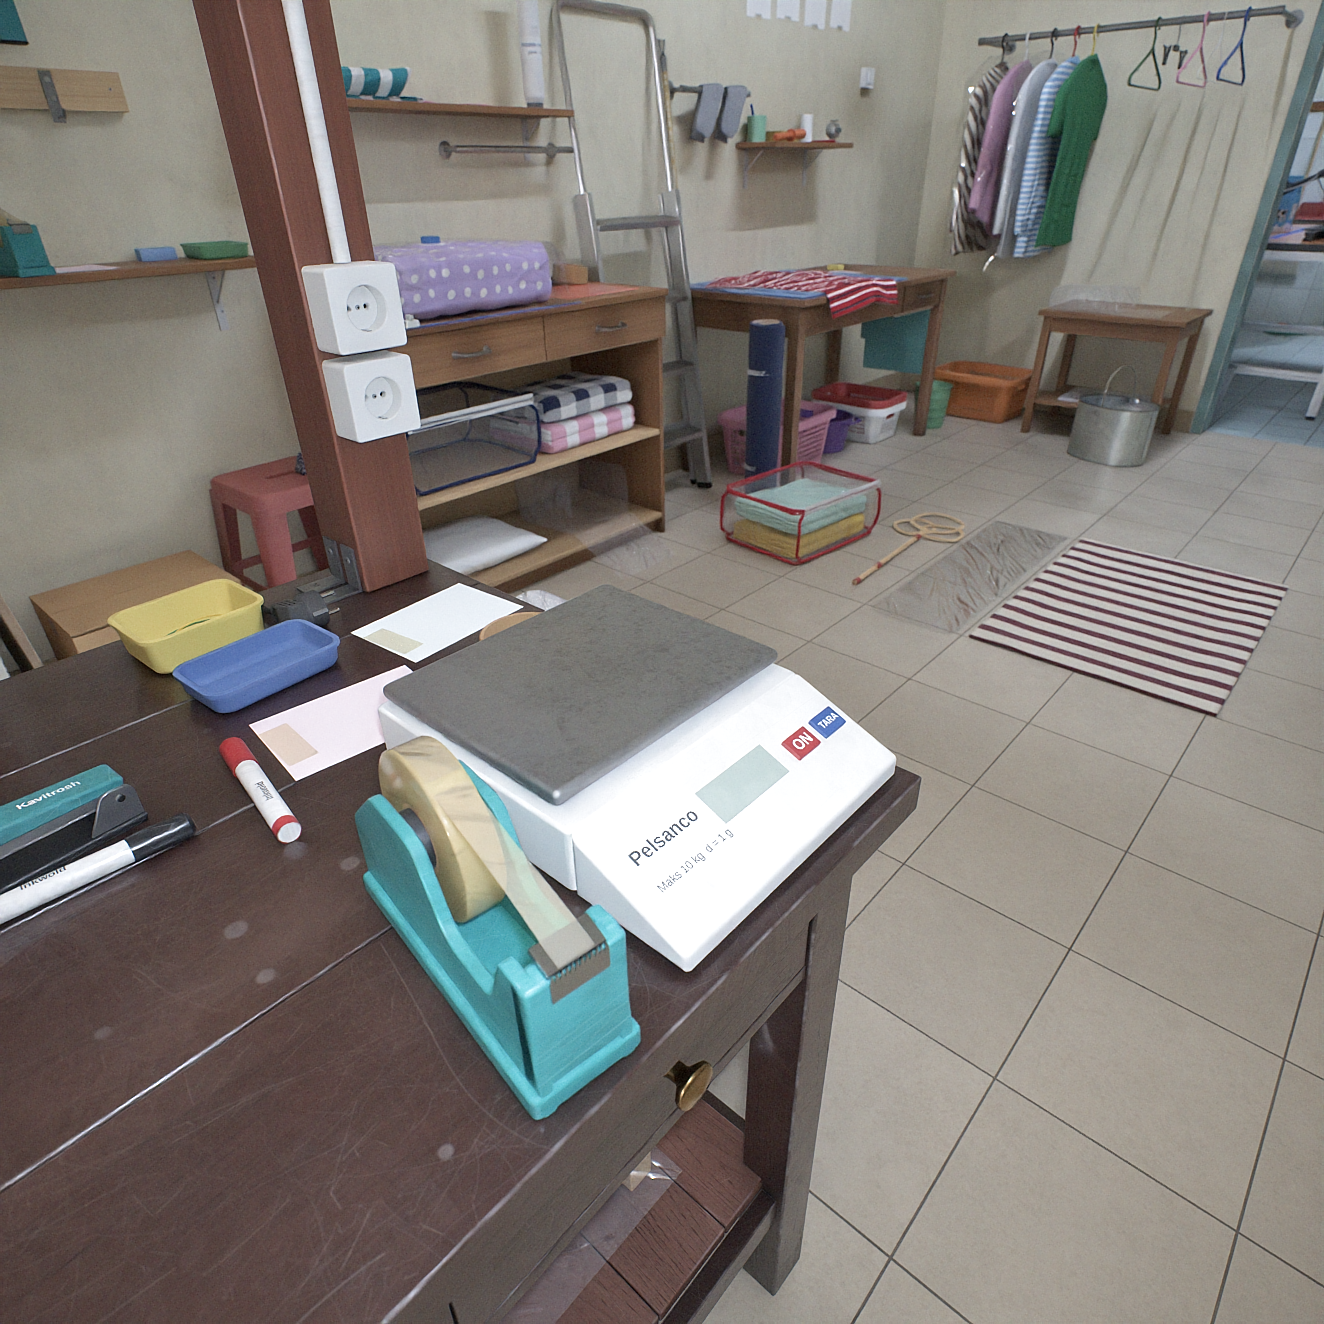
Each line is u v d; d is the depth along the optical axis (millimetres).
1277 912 1425
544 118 2450
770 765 564
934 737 1876
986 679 2085
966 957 1353
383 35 2138
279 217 720
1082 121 3504
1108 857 1544
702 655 627
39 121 1704
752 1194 846
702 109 2904
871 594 2510
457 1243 351
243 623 790
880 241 4192
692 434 3188
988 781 1739
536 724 552
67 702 720
